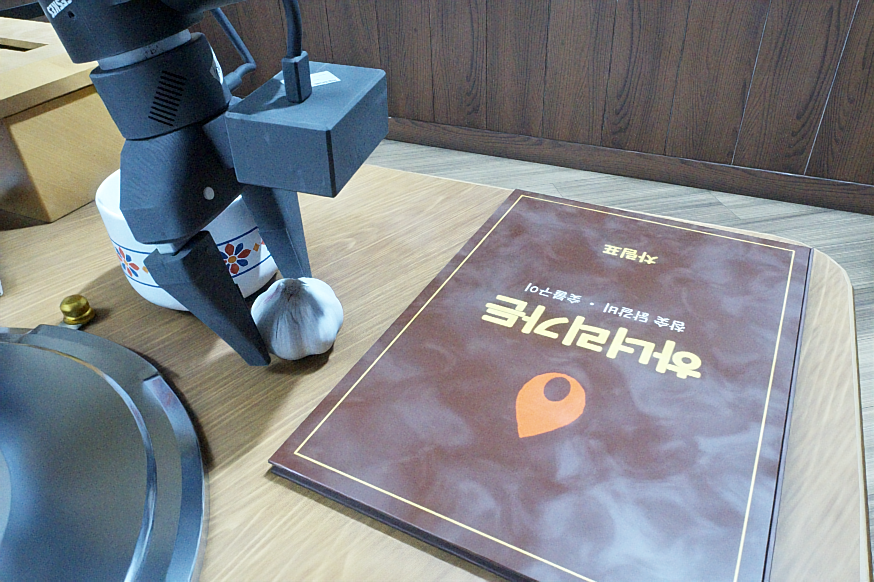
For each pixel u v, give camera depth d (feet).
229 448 1.054
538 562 0.844
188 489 0.965
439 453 0.993
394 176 1.828
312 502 0.965
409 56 7.332
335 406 1.080
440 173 7.248
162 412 1.089
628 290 1.311
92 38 0.857
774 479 0.934
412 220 1.626
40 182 1.624
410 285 1.402
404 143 7.945
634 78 6.442
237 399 1.143
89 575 0.838
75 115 1.664
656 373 1.117
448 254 1.495
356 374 1.141
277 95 0.903
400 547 0.901
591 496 0.922
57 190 1.669
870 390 4.380
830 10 5.477
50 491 0.944
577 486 0.936
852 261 5.601
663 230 1.491
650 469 0.956
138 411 1.079
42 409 1.080
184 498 0.950
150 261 0.975
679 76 6.257
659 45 6.181
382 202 1.708
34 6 5.989
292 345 1.146
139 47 0.870
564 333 1.210
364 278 1.429
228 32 1.153
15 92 1.512
